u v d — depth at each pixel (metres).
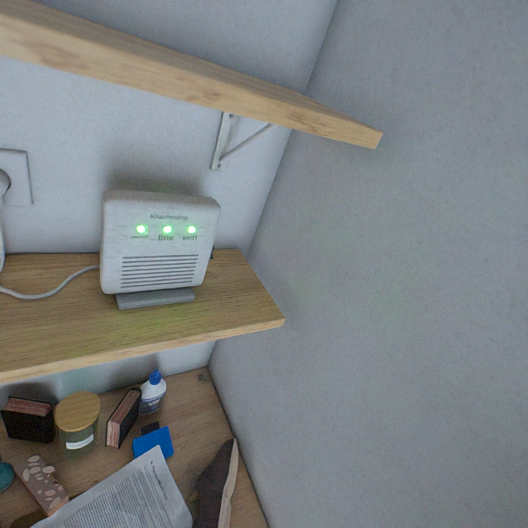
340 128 0.327
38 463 0.615
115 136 0.431
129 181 0.480
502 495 0.299
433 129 0.341
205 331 0.461
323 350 0.507
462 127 0.316
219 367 0.880
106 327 0.413
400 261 0.382
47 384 0.686
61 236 0.487
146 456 0.698
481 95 0.300
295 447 0.584
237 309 0.522
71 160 0.425
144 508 0.632
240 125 0.506
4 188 0.383
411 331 0.373
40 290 0.428
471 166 0.310
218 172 0.543
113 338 0.403
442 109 0.332
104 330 0.408
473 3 0.303
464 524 0.330
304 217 0.535
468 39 0.308
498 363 0.297
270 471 0.665
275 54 0.460
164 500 0.654
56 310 0.410
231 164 0.545
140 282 0.449
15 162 0.388
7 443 0.651
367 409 0.435
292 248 0.567
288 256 0.579
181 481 0.692
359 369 0.444
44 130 0.389
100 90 0.390
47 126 0.388
